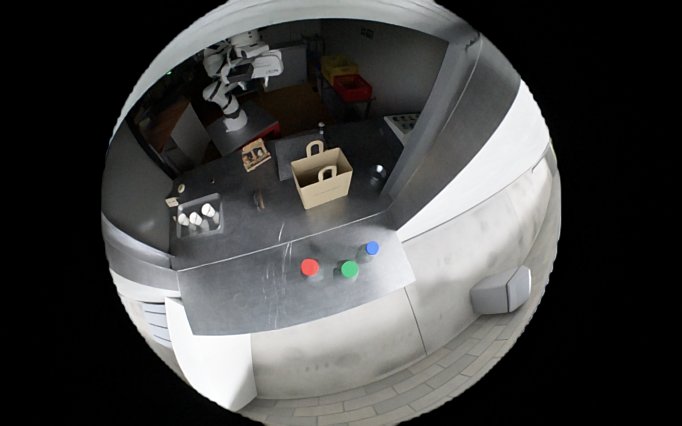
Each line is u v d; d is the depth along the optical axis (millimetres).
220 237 754
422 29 168
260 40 326
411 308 1475
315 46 2587
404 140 842
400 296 1524
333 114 2239
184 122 1422
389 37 1071
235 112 958
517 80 89
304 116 2441
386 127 939
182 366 493
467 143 307
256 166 914
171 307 723
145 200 583
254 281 685
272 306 647
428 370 947
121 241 324
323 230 785
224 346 881
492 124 221
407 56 1044
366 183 884
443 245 1727
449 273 1599
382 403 693
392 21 159
